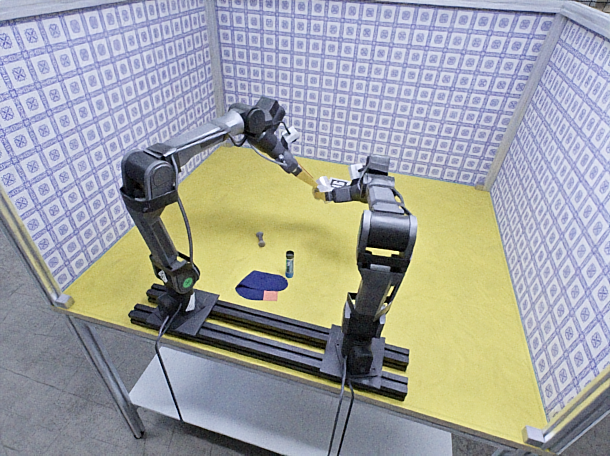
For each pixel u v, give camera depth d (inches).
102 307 39.19
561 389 30.55
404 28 51.56
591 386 25.32
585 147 34.69
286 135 37.21
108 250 46.20
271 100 34.86
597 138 33.05
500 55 50.39
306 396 57.66
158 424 62.24
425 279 44.45
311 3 52.91
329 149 65.82
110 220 45.53
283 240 49.13
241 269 44.48
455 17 49.24
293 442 52.37
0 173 31.55
